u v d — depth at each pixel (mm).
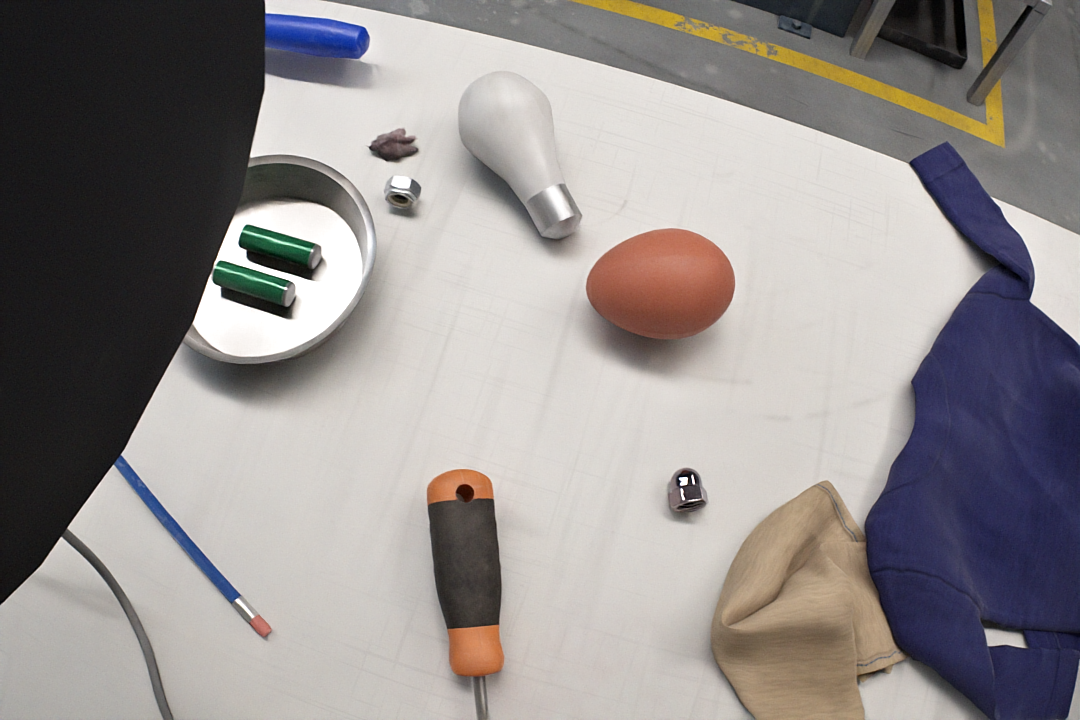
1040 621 396
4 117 51
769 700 380
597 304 433
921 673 393
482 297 464
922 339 470
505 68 528
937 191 508
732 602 376
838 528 421
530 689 385
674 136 514
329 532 409
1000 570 408
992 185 1633
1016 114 1727
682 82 1668
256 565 399
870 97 1697
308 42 491
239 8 85
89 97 60
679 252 414
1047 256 502
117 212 65
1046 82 1787
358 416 433
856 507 429
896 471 422
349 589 398
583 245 480
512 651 392
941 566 393
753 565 389
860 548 412
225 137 80
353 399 437
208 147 77
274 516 410
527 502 421
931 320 476
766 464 436
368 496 417
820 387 455
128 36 63
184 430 424
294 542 405
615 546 415
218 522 406
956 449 423
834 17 1713
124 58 63
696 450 437
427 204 485
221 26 79
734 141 516
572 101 520
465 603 373
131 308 69
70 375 64
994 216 504
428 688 382
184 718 364
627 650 395
